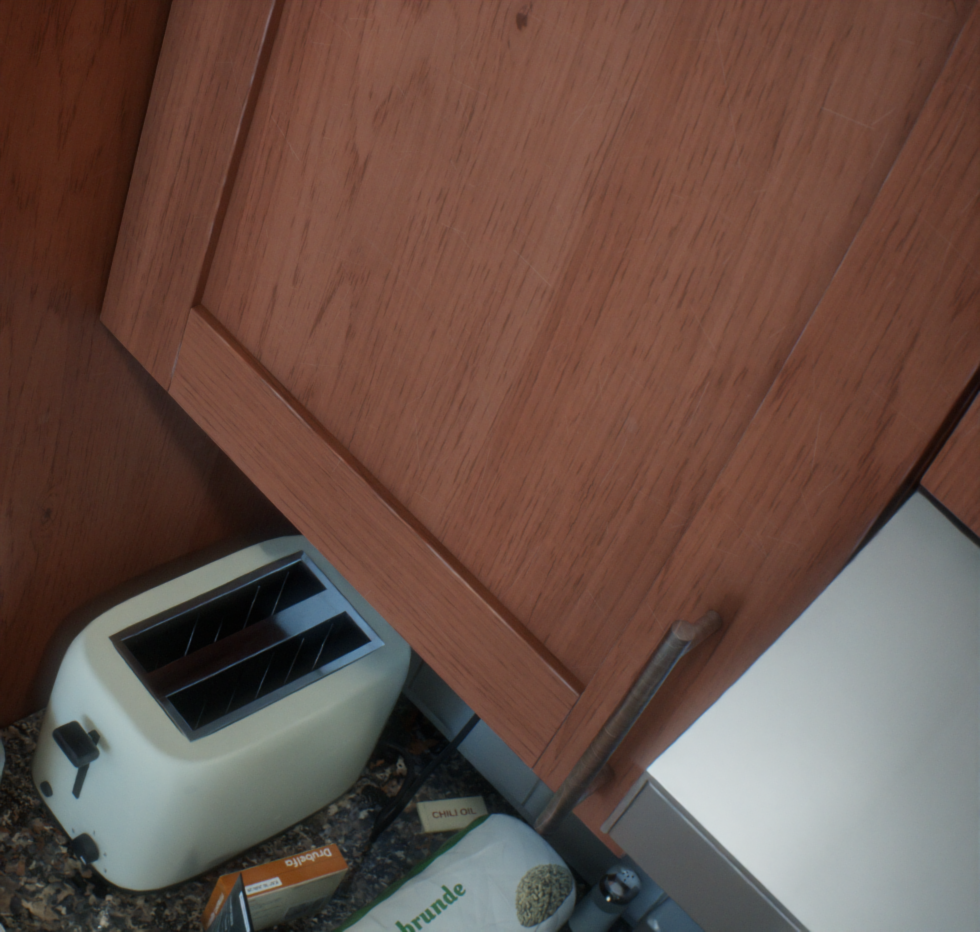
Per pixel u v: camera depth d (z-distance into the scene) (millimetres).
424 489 848
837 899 547
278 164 858
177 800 1124
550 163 717
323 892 1215
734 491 679
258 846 1271
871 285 597
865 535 632
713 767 583
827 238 616
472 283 777
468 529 831
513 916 1147
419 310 810
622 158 685
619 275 706
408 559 862
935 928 531
